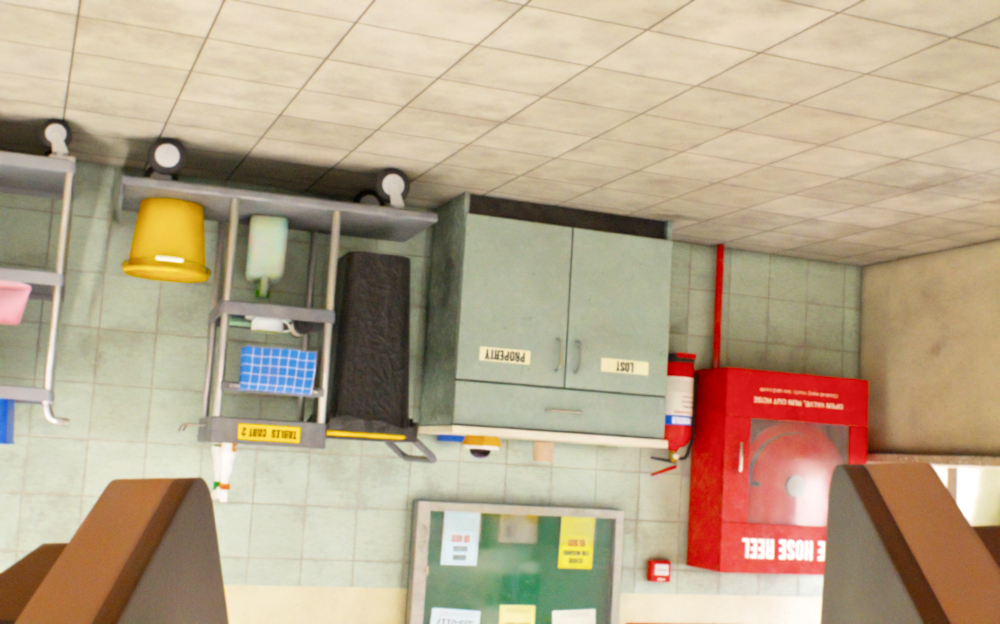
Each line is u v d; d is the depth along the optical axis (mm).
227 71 3308
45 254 4418
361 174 4435
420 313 4905
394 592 4765
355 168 4347
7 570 92
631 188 4399
